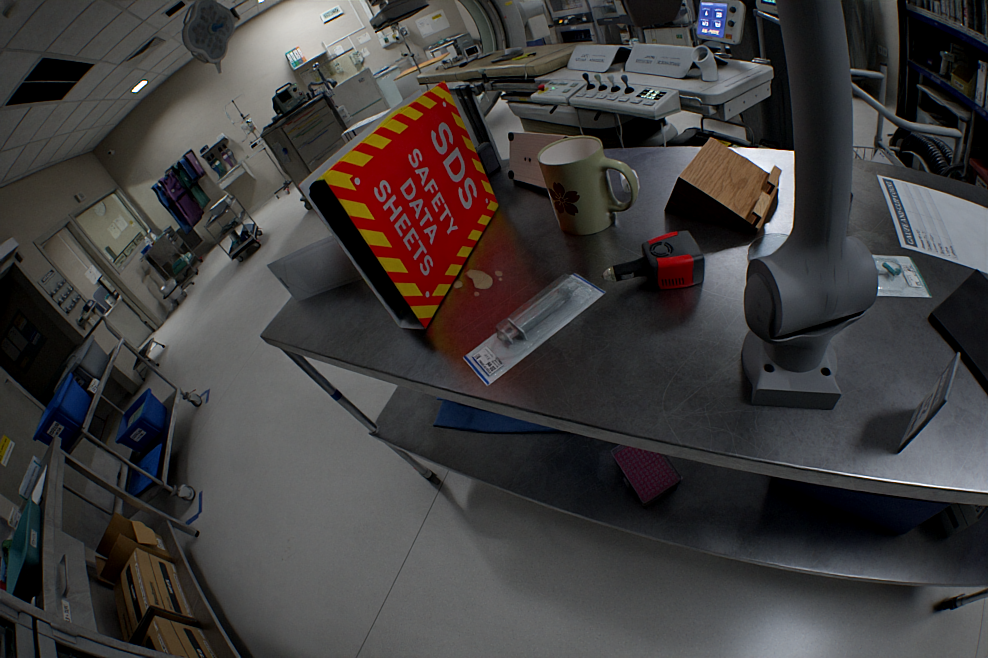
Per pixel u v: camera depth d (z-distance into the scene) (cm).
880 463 21.2
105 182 415.5
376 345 58.2
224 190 542.9
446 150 56.2
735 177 46.5
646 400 36.1
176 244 499.8
